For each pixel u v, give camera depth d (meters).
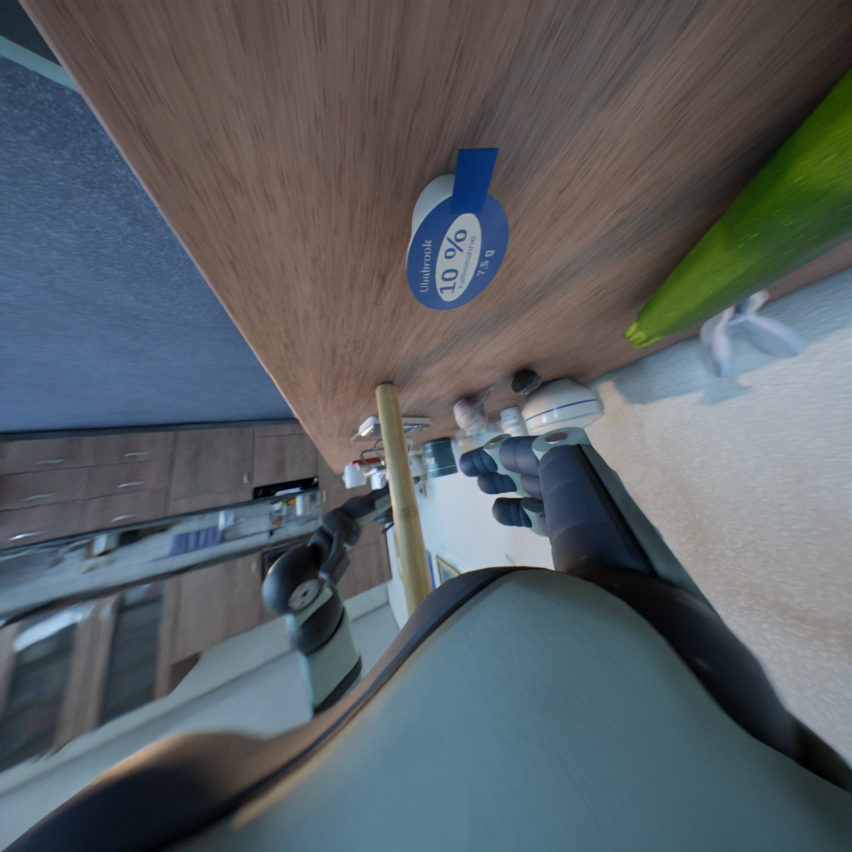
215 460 1.852
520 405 0.385
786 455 0.191
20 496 1.379
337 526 0.251
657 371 0.263
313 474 2.142
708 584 0.240
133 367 1.126
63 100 0.415
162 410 1.605
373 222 0.069
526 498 0.078
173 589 1.670
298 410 0.205
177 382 1.320
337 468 0.848
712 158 0.070
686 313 0.112
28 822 1.167
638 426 0.284
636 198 0.078
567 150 0.061
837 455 0.171
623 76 0.050
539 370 0.230
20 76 0.386
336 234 0.070
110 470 1.578
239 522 2.038
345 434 0.334
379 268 0.084
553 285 0.112
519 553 0.505
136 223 0.601
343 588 1.950
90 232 0.600
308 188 0.058
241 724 1.461
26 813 1.210
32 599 1.573
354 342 0.124
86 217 0.571
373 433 0.307
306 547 0.248
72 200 0.538
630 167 0.068
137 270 0.710
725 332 0.157
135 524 1.536
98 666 1.429
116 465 1.598
